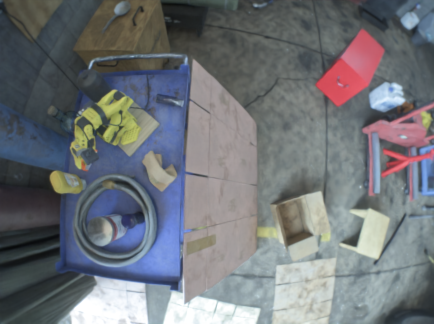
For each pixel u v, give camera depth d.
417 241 1.414
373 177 1.364
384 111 1.611
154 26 1.055
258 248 1.324
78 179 0.574
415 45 2.031
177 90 0.704
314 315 1.234
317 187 1.438
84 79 0.545
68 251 0.565
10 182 0.750
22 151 0.612
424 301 1.276
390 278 1.326
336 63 1.265
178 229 0.615
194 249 0.684
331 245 1.360
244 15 1.719
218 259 0.832
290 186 1.424
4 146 0.509
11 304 0.388
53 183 0.471
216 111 0.920
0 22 0.429
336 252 1.351
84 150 0.428
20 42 0.612
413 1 1.696
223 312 1.210
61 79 1.044
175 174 0.638
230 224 0.965
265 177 1.423
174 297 1.209
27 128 0.619
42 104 0.926
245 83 1.555
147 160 0.623
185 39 1.605
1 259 0.458
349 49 1.225
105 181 0.570
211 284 0.762
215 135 0.893
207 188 0.802
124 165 0.640
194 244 0.688
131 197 0.622
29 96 0.806
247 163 1.242
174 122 0.680
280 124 1.509
